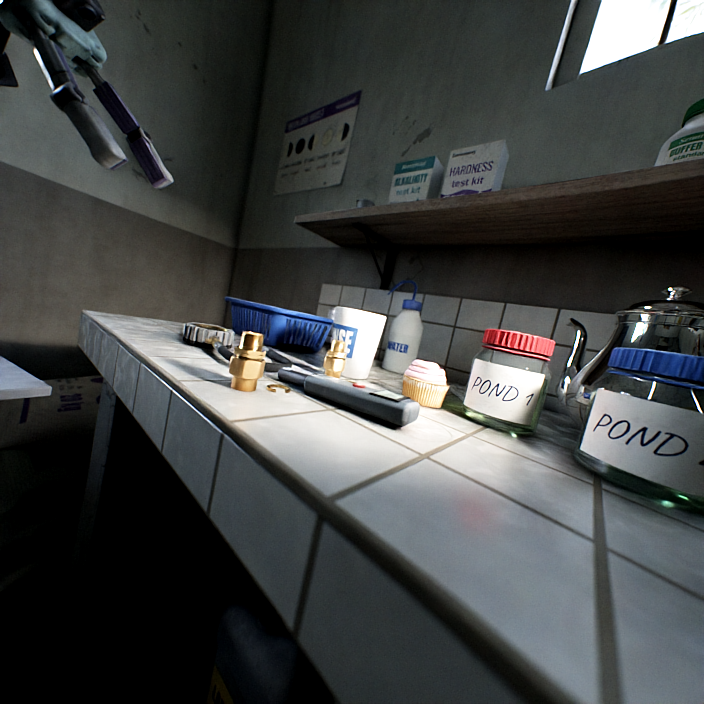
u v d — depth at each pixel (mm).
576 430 432
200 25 1168
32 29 207
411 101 838
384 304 839
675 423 217
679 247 488
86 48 231
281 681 437
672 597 127
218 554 770
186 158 1212
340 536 127
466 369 680
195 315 1368
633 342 357
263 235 1287
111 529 573
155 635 684
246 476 176
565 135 597
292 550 145
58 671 605
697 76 494
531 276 616
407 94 848
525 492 189
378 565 114
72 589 602
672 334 336
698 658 101
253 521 168
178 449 242
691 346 329
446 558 116
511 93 668
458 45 759
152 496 613
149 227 1169
